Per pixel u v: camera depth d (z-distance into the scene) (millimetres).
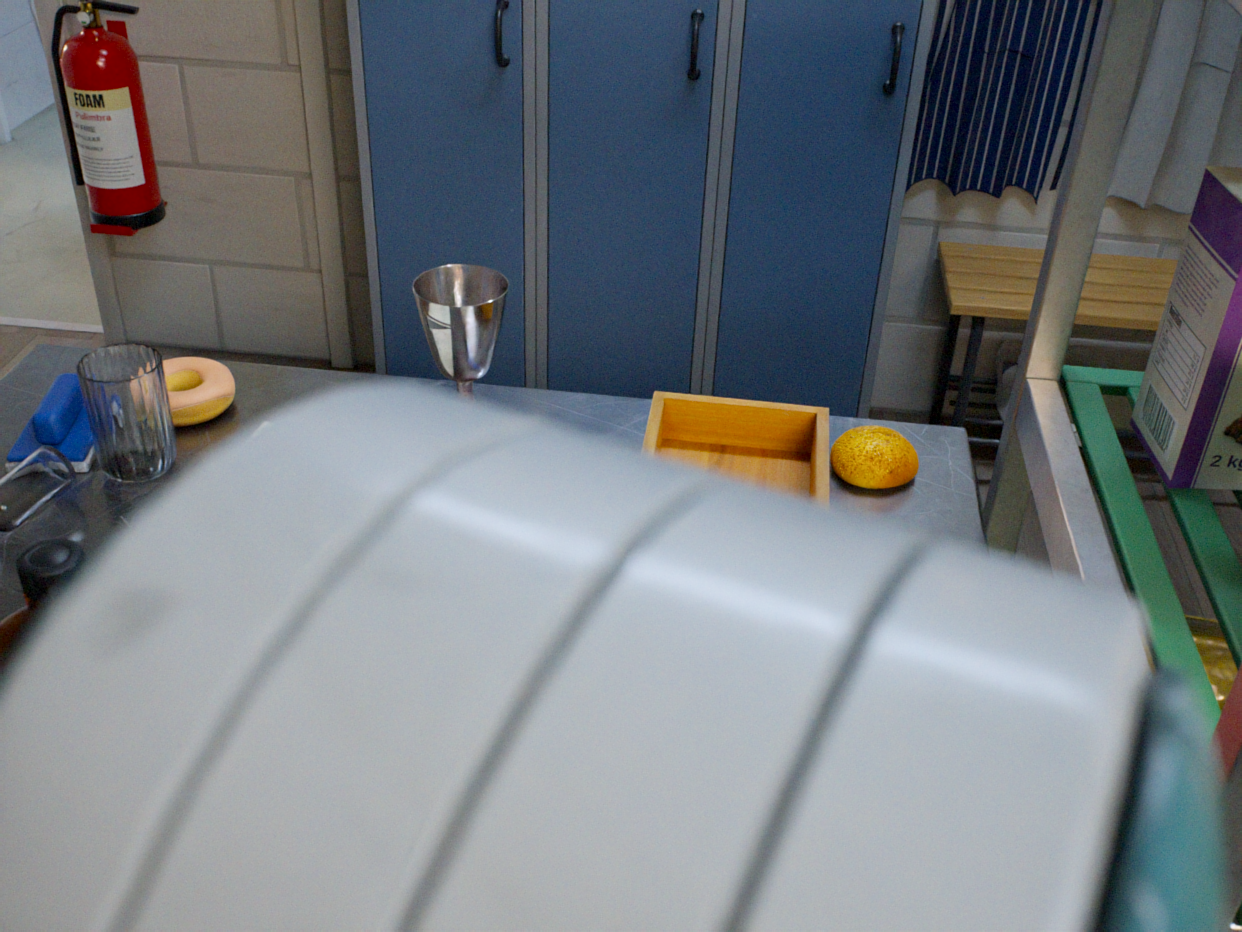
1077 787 78
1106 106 939
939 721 82
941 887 74
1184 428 909
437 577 94
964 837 76
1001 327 2744
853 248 2197
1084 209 983
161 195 2822
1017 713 83
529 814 80
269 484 102
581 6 2033
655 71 2074
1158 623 808
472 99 2138
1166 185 2512
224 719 89
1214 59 2349
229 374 1173
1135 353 2737
